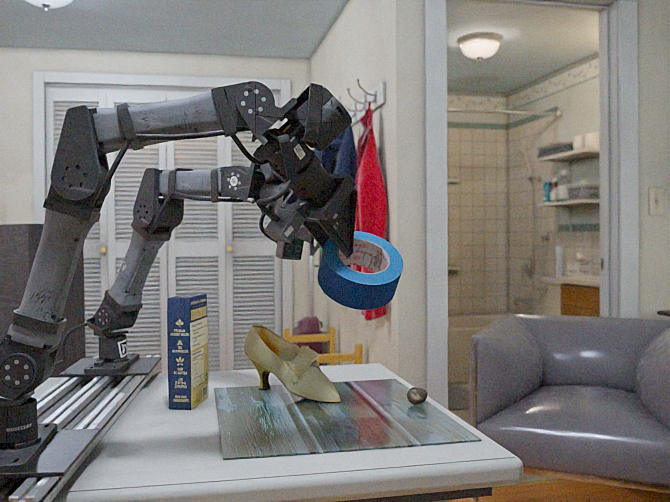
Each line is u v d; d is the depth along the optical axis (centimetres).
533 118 519.1
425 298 264.0
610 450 205.5
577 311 376.7
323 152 315.3
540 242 511.1
